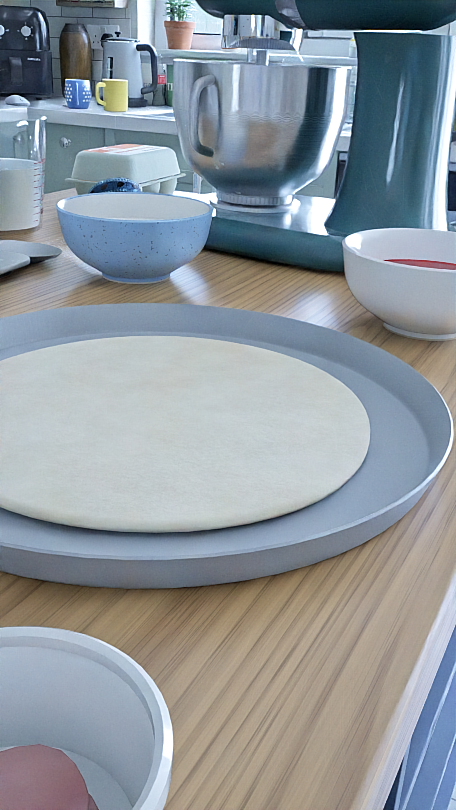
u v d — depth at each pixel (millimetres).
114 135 2538
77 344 558
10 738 244
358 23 793
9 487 377
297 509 377
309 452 422
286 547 325
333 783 246
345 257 630
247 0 827
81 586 329
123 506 366
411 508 397
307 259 803
